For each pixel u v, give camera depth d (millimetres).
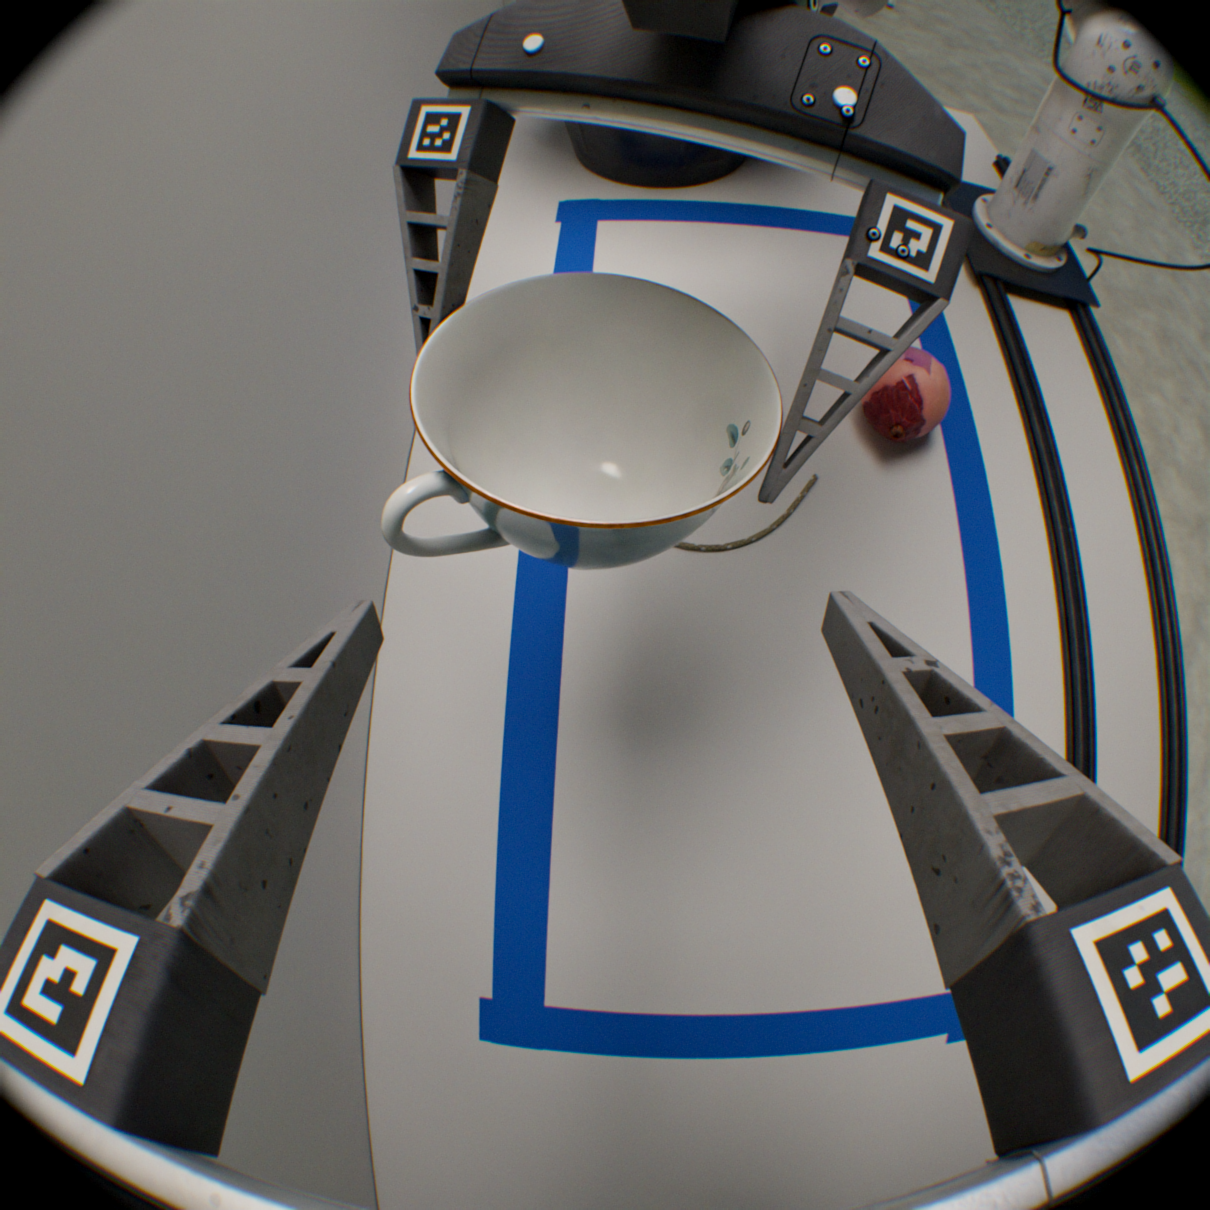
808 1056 313
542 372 187
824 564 405
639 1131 306
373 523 398
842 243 486
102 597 163
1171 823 307
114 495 166
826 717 378
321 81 227
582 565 155
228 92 163
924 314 109
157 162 143
